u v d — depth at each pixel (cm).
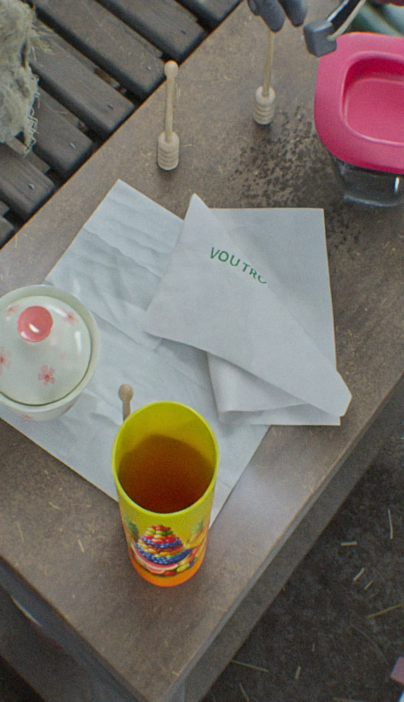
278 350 112.3
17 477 108.2
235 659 188.7
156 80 129.9
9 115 122.5
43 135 125.6
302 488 108.9
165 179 123.7
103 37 132.0
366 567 196.4
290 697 186.4
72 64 130.1
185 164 124.7
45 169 203.5
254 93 129.3
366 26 128.3
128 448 98.7
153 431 99.5
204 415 111.6
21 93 123.2
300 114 128.3
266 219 121.7
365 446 182.8
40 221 120.7
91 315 108.5
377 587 195.0
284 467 109.7
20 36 124.1
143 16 133.6
